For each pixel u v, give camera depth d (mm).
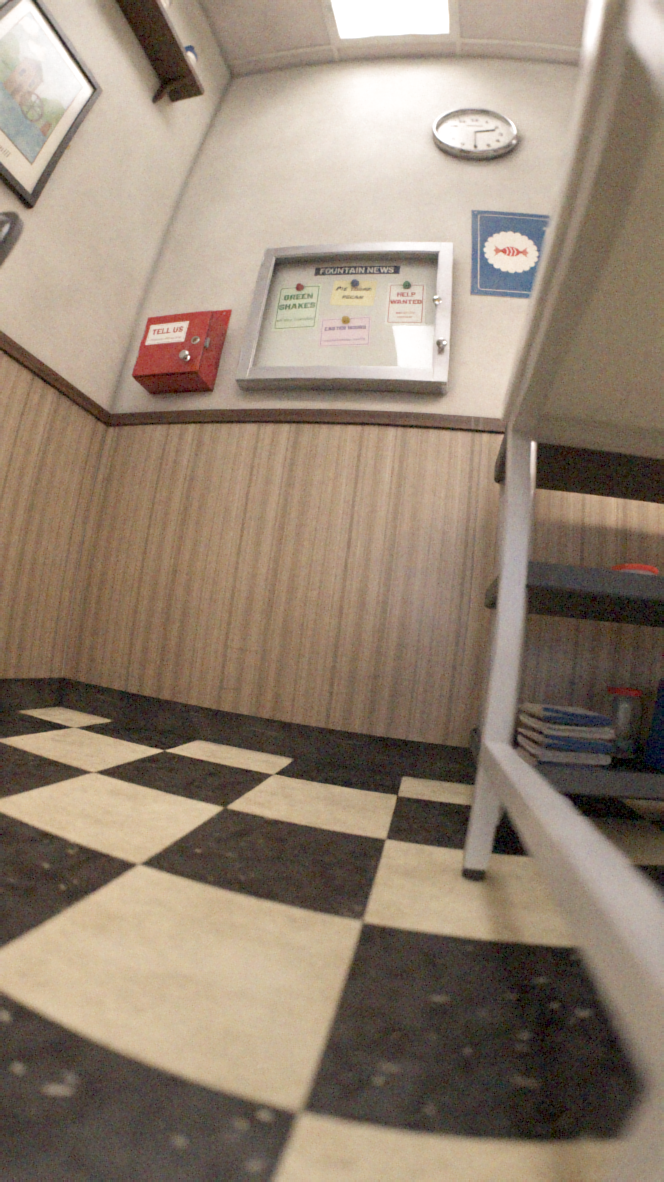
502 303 1447
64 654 1598
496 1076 291
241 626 1486
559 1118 237
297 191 1661
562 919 564
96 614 1591
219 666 1485
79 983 346
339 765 1383
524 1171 191
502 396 1414
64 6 817
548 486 1227
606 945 188
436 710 1351
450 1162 206
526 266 1442
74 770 953
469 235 1498
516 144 1500
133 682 1536
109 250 1469
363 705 1391
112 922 458
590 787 772
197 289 1681
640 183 301
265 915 536
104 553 1611
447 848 820
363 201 1596
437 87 1621
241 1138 219
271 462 1528
